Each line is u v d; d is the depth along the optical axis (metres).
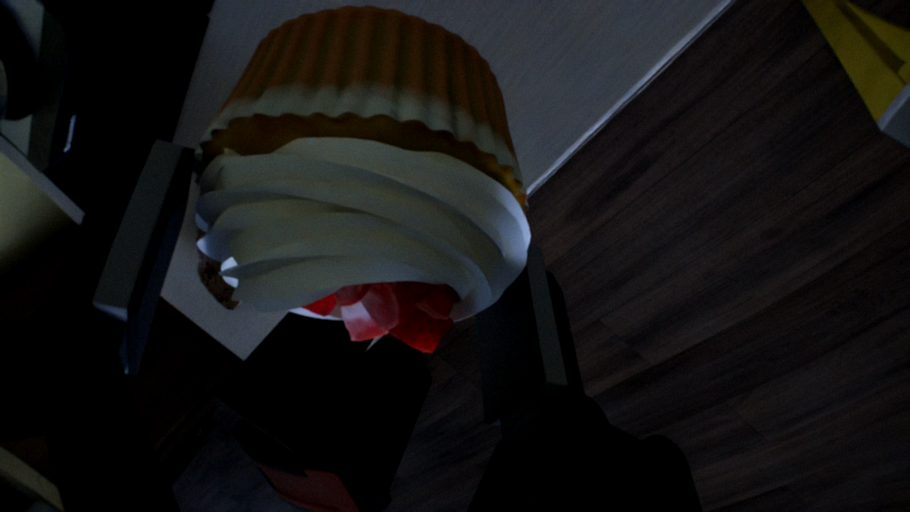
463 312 0.116
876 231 1.026
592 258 1.313
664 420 1.540
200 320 0.651
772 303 1.209
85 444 0.064
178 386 1.349
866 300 1.116
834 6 0.633
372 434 1.471
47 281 1.283
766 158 1.037
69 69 0.418
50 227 1.306
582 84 0.331
